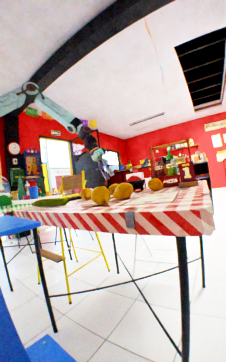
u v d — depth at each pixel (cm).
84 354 52.5
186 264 31.1
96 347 56.2
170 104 381.0
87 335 63.9
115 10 117.0
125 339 59.3
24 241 242.8
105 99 325.6
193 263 116.3
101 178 359.4
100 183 364.3
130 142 672.5
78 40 148.4
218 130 465.7
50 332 66.1
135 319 71.7
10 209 115.0
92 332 66.0
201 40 191.4
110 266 138.5
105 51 188.3
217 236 154.5
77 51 158.7
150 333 60.5
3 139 271.0
